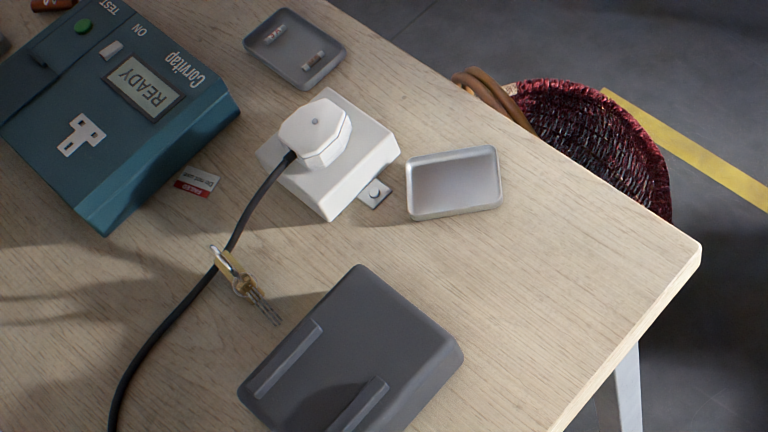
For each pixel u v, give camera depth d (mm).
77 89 729
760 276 1729
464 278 713
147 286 700
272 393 615
